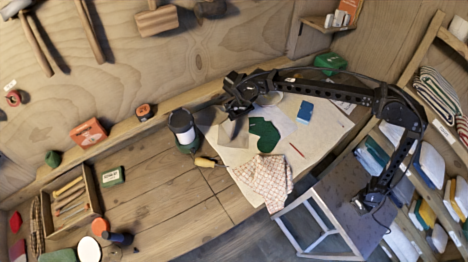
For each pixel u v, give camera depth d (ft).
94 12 1.145
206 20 1.942
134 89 2.032
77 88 1.511
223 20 2.065
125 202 1.986
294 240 3.616
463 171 1.520
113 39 1.459
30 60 0.940
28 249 1.114
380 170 3.097
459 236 0.998
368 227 1.683
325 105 3.117
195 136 2.438
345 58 3.865
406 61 2.399
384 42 2.698
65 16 0.972
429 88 1.577
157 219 1.875
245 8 2.087
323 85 1.304
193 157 2.456
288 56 3.441
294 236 4.036
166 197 2.071
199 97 2.391
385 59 2.860
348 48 3.643
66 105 1.521
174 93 2.471
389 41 2.575
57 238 1.365
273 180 2.088
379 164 3.118
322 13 3.014
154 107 2.362
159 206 1.987
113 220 1.789
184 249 1.661
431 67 1.737
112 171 2.164
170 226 1.832
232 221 1.935
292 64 3.077
